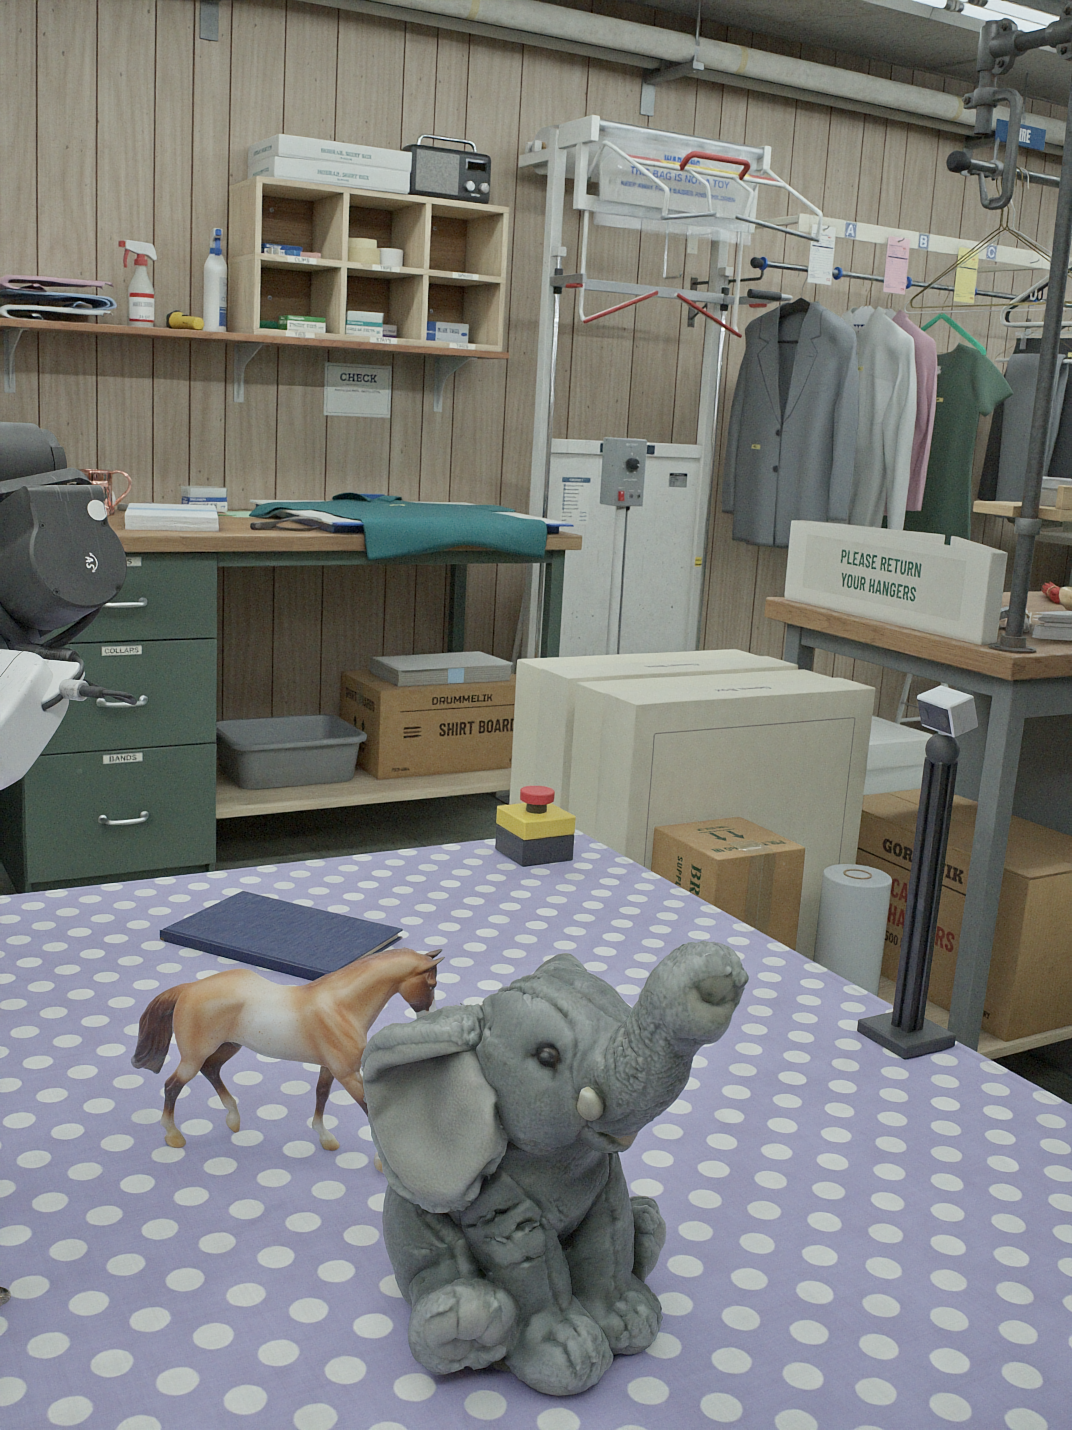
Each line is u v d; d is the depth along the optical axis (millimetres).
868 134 4726
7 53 3399
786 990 1272
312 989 922
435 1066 753
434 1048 734
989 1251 879
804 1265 856
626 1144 718
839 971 2205
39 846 3225
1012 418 4943
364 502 3945
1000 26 2116
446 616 4350
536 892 1493
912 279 4959
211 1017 915
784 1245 876
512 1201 734
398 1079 764
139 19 3530
